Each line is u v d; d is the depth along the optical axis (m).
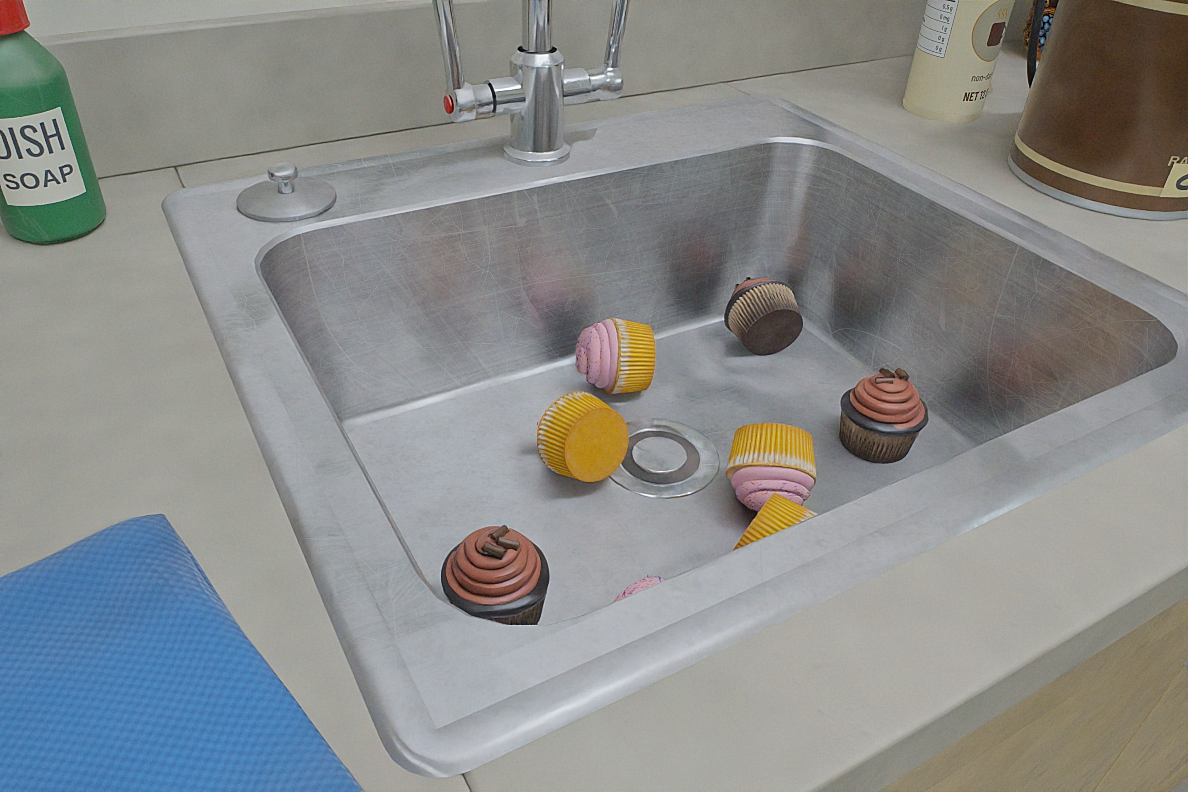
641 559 0.585
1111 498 0.411
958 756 0.502
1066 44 0.651
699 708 0.314
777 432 0.598
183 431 0.424
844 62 0.951
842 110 0.835
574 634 0.335
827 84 0.898
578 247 0.716
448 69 0.634
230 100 0.665
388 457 0.656
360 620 0.334
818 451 0.681
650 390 0.736
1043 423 0.451
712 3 0.830
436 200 0.637
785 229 0.805
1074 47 0.643
